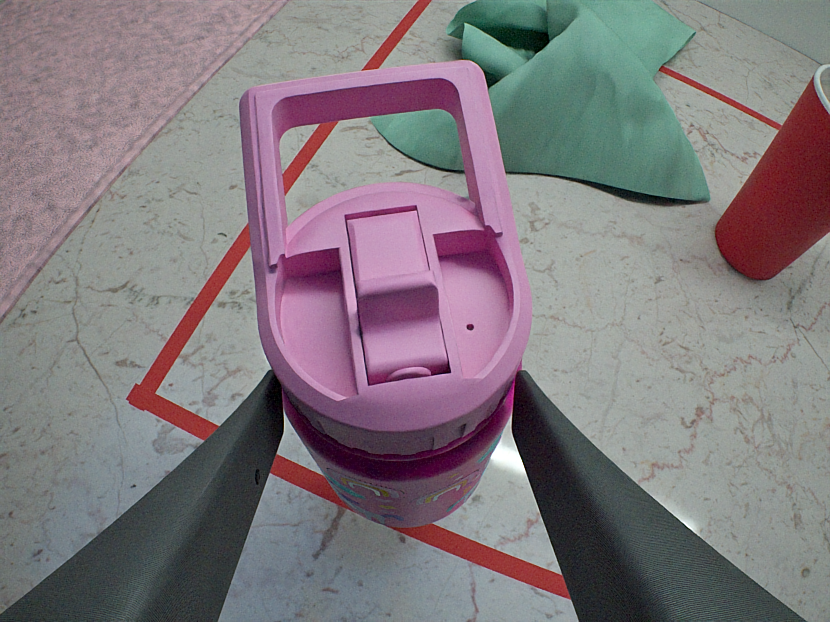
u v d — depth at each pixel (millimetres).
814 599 328
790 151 350
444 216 148
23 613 61
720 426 381
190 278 389
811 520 354
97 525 308
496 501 343
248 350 370
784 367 409
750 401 392
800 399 398
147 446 334
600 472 104
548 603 318
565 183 465
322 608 304
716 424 381
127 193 415
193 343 367
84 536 304
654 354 401
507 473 352
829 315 438
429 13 552
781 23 611
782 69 600
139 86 463
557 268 425
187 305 379
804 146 336
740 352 411
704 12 631
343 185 439
